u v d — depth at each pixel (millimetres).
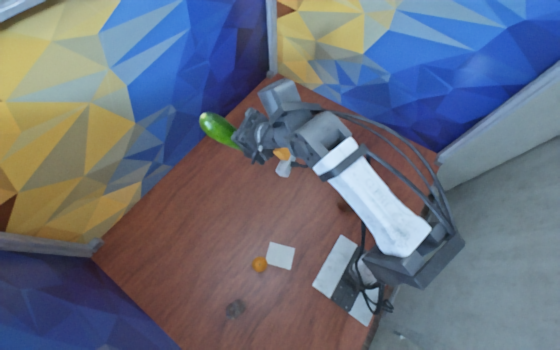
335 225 785
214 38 711
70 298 510
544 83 546
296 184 852
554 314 579
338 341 640
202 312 667
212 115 431
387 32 683
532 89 562
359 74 851
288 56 990
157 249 743
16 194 488
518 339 619
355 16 702
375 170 882
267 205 814
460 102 714
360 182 309
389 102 867
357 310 665
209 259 731
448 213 318
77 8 413
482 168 1244
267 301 681
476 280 870
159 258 731
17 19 361
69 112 489
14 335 357
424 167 891
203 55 710
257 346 633
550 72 521
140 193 803
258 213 801
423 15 600
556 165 857
